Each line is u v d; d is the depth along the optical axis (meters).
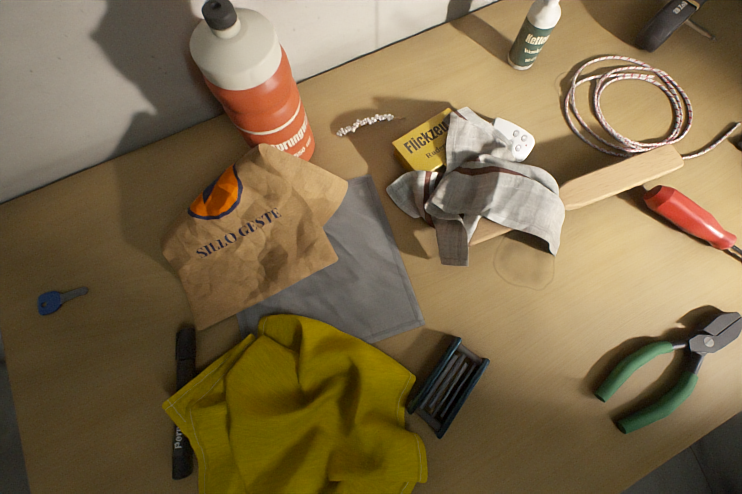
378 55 0.442
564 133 0.409
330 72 0.434
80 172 0.392
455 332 0.342
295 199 0.345
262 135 0.314
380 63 0.438
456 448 0.312
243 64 0.242
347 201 0.382
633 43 0.450
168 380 0.328
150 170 0.392
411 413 0.306
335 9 0.367
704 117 0.417
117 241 0.368
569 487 0.304
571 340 0.340
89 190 0.385
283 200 0.345
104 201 0.381
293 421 0.287
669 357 0.336
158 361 0.333
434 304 0.350
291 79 0.289
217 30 0.255
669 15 0.404
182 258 0.347
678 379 0.328
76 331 0.340
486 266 0.362
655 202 0.361
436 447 0.312
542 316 0.347
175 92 0.365
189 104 0.387
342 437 0.311
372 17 0.400
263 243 0.356
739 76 0.435
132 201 0.381
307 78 0.436
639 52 0.445
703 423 0.319
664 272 0.361
